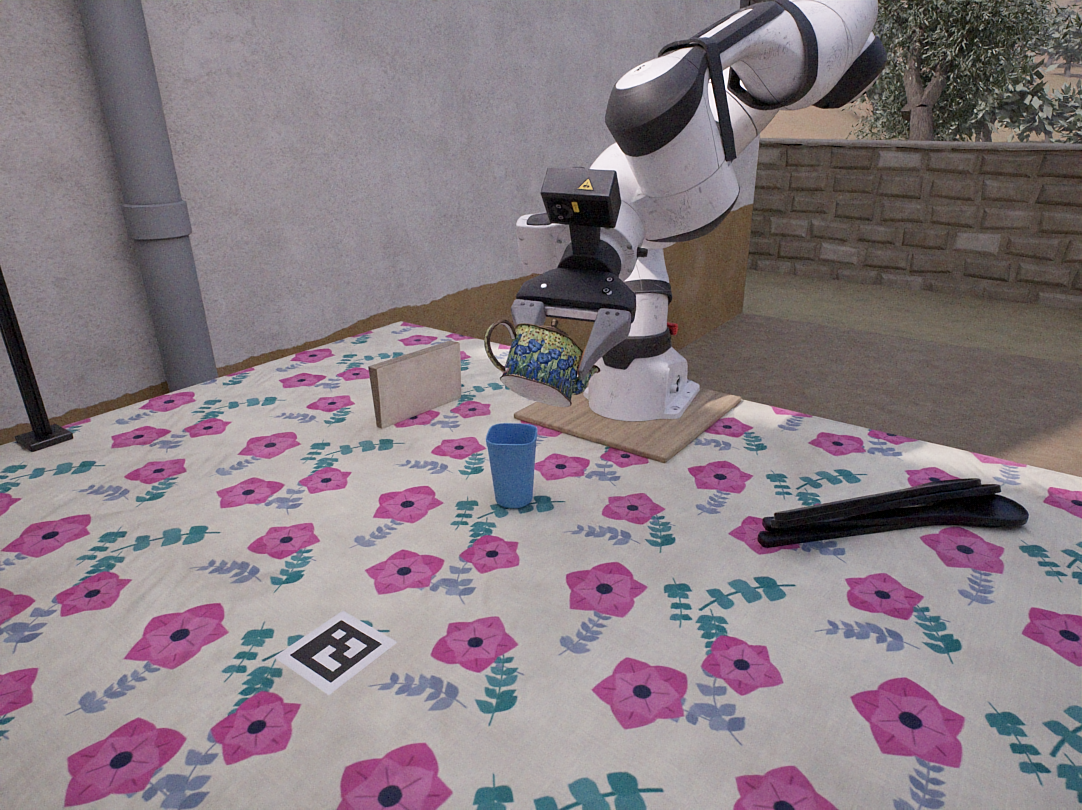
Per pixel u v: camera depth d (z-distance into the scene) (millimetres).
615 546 845
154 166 1464
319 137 1938
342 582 785
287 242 1927
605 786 547
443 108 2285
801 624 716
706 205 727
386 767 564
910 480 987
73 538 869
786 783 548
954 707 616
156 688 643
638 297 1089
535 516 908
